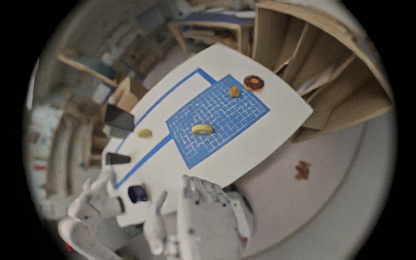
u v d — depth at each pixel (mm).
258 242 673
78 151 803
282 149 881
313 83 341
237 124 373
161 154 446
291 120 315
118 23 661
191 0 571
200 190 127
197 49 1360
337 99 348
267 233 682
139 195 363
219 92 429
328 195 537
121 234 483
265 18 257
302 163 772
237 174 335
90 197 135
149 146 482
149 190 424
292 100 327
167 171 417
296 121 308
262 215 772
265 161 912
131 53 1519
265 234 685
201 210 89
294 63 408
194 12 683
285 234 603
